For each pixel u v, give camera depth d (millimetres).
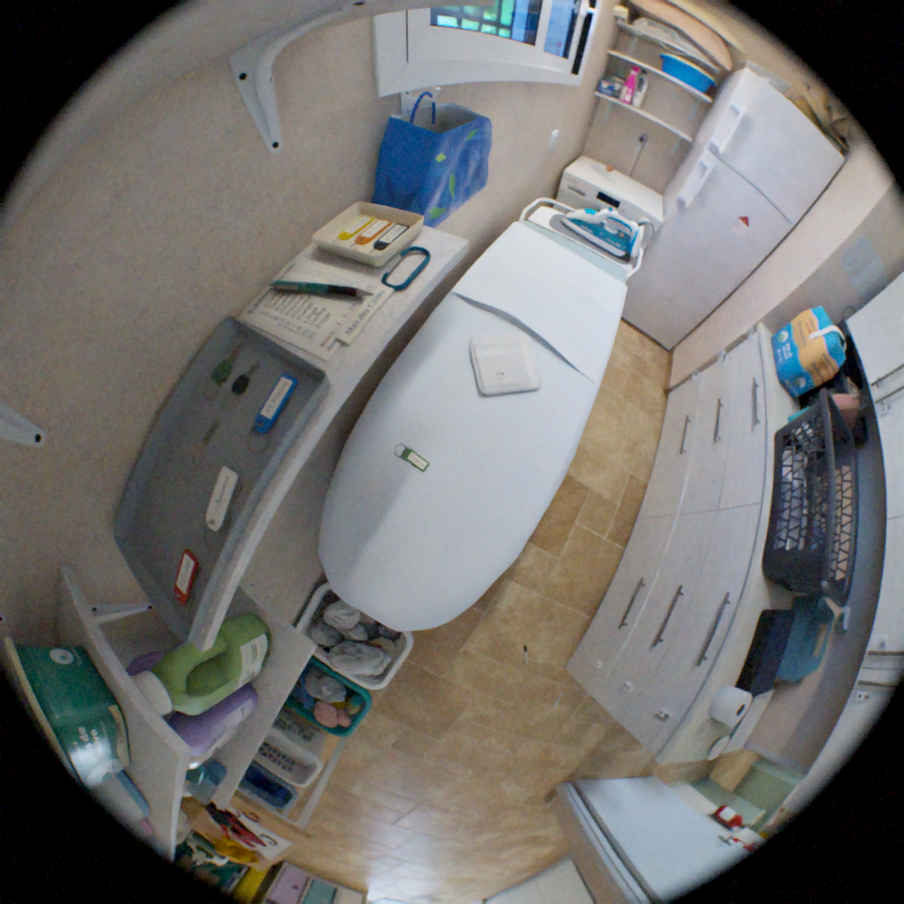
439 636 1201
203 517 190
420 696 1090
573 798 686
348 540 505
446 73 212
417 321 738
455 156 278
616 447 1516
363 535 511
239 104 87
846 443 367
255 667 293
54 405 74
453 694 1101
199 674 194
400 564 497
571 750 957
